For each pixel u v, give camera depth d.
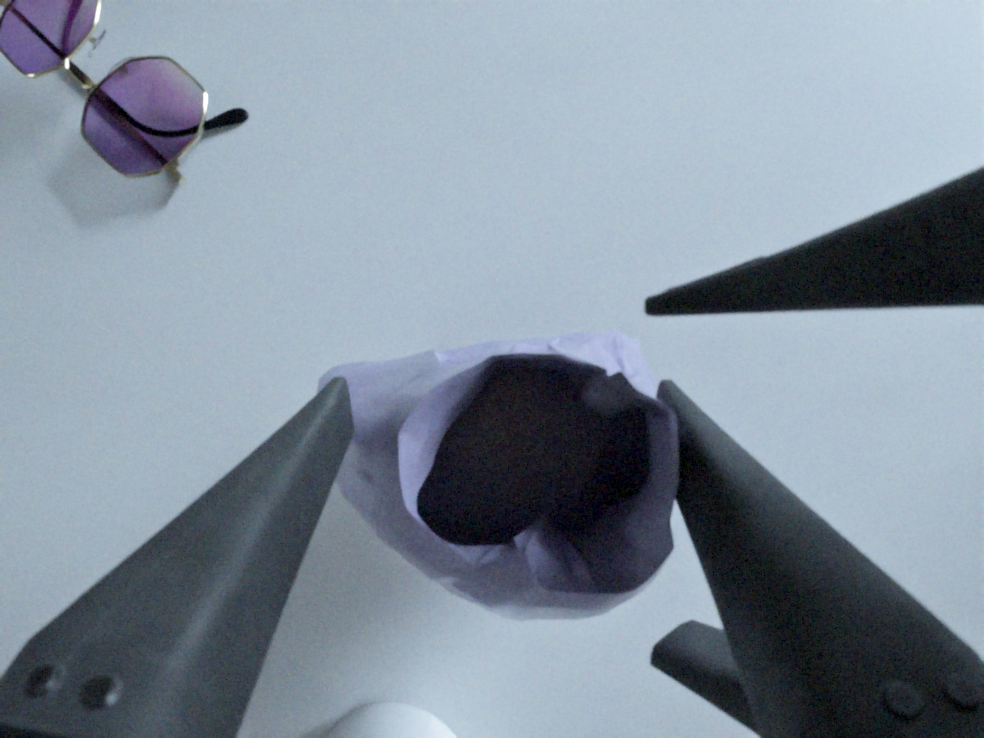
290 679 0.204
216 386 0.213
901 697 0.053
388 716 0.188
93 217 0.224
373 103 0.212
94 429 0.218
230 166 0.218
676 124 0.200
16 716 0.050
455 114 0.209
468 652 0.198
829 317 0.191
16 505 0.221
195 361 0.215
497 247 0.204
